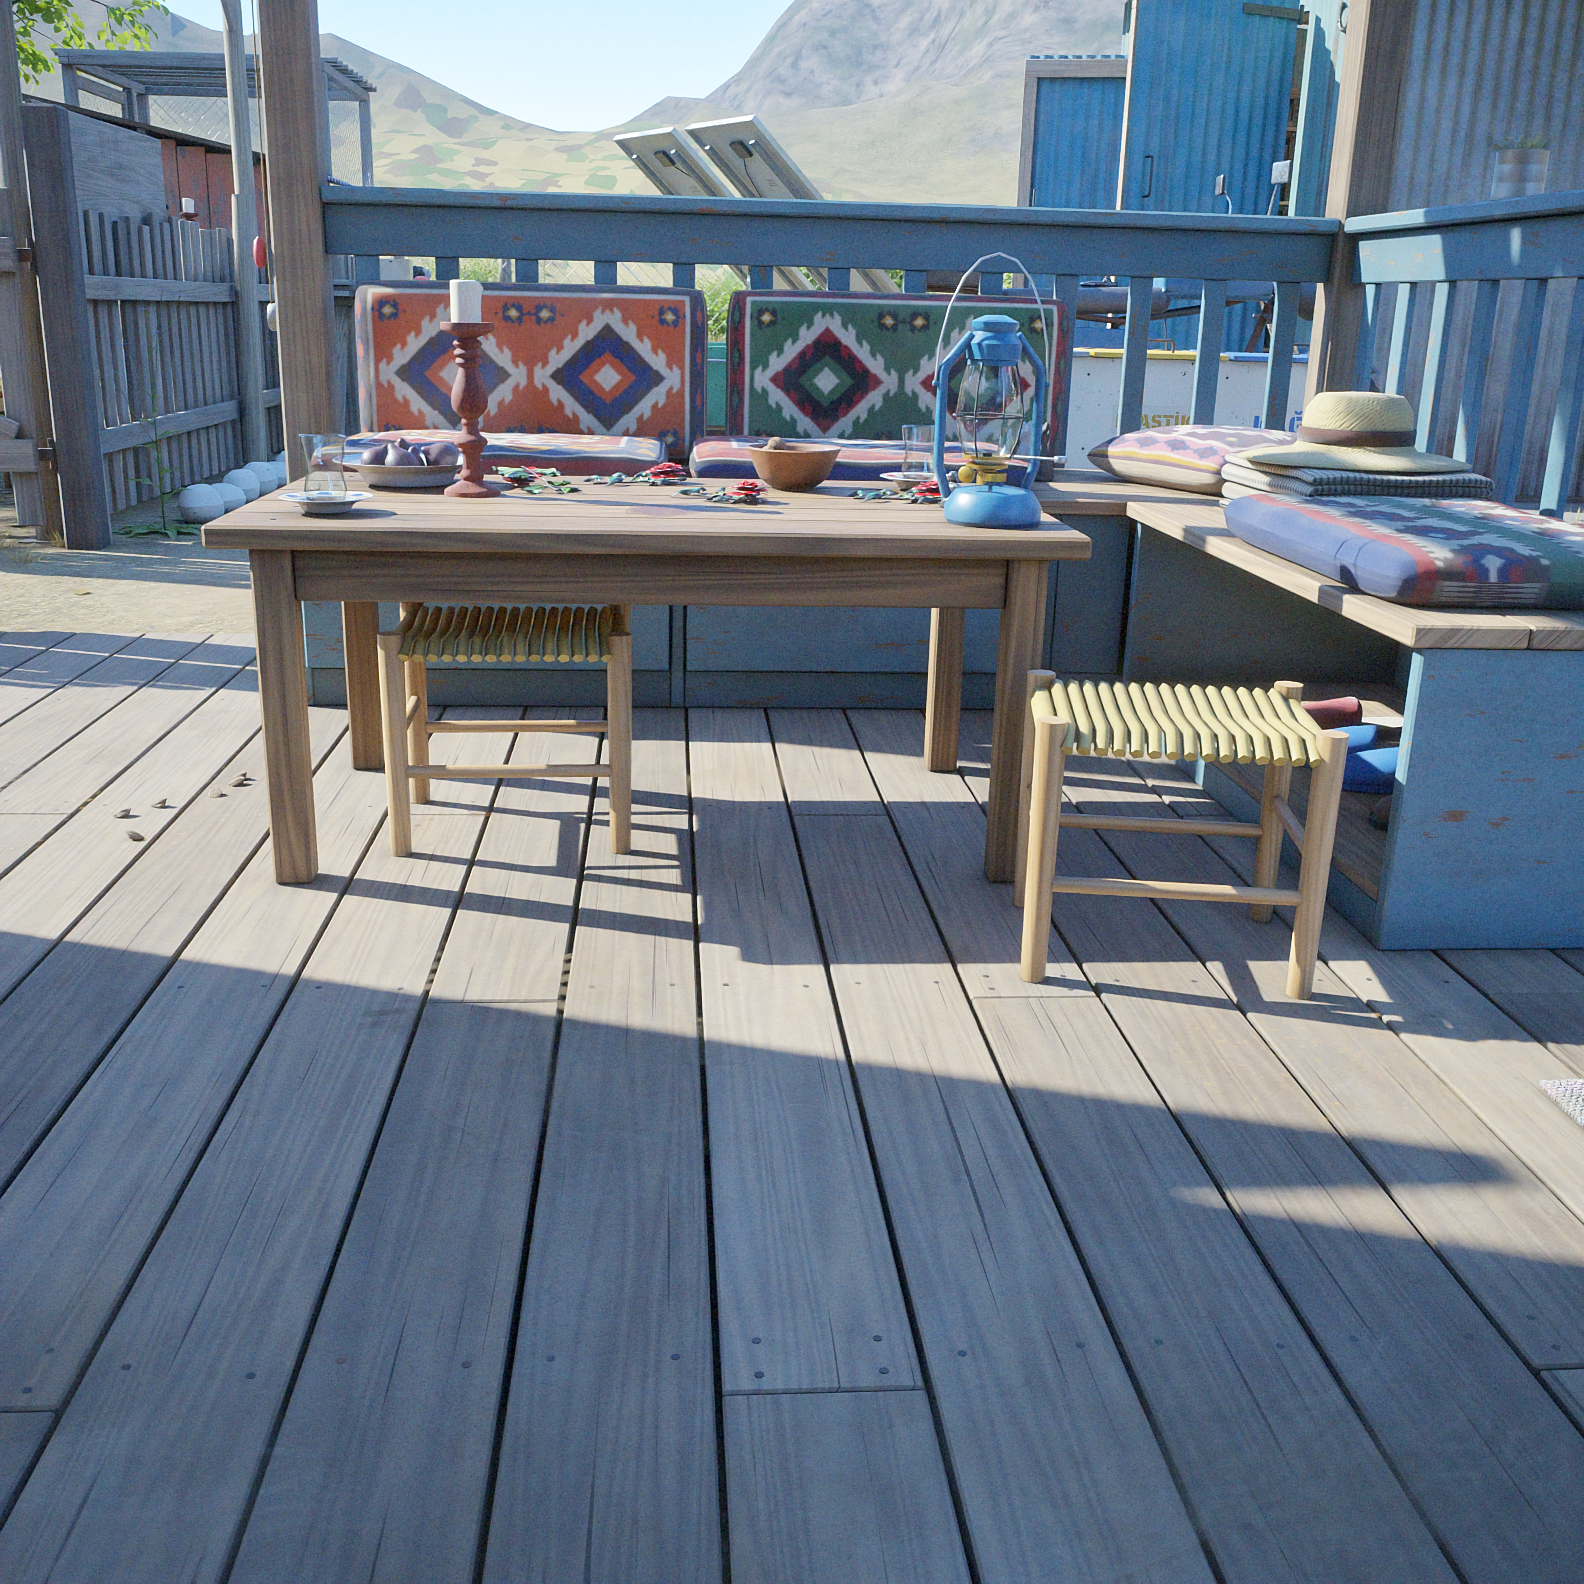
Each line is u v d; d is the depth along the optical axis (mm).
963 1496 1000
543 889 2013
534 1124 1439
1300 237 3333
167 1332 1136
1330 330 3365
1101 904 2014
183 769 2480
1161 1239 1284
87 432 4483
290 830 1983
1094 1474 1021
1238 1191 1359
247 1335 1135
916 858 2166
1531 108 6319
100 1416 1048
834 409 3233
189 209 6319
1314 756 1663
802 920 1936
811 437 3249
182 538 4829
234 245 6237
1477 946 1893
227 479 5614
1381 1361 1140
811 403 3226
